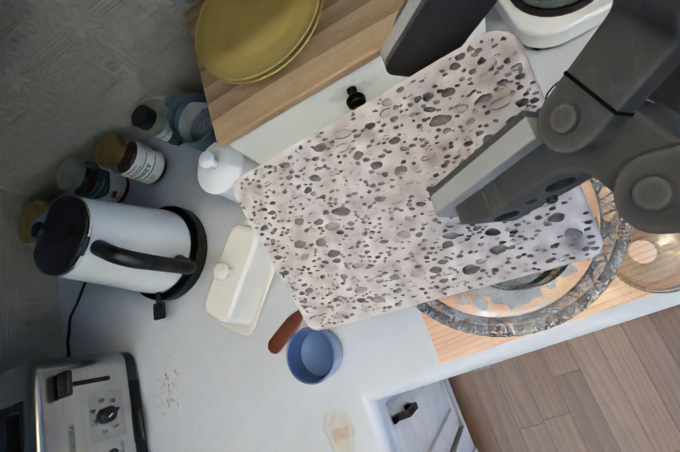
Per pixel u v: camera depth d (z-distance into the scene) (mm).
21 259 825
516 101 104
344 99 512
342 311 152
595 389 1181
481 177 88
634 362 1157
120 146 707
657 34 54
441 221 124
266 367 626
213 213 735
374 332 569
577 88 65
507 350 498
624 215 60
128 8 581
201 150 747
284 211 146
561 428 1194
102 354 685
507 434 1247
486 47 102
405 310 558
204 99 692
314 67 472
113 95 718
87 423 604
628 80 58
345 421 559
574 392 1200
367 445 540
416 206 125
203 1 579
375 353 562
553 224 111
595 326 469
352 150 127
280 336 623
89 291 826
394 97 116
